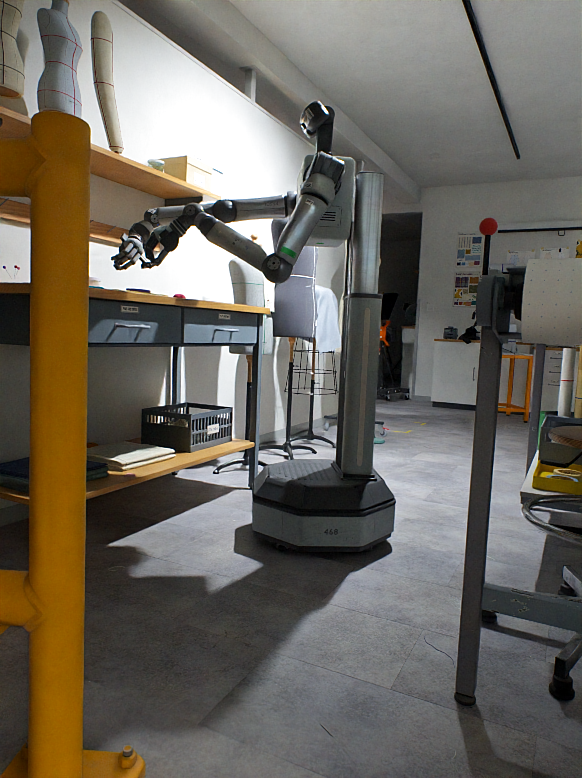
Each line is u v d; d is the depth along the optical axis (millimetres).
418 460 3692
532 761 1085
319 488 2001
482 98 4285
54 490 829
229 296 3498
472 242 6691
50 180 788
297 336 3400
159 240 1932
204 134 3147
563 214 6261
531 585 1868
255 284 3055
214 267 3333
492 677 1350
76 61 2128
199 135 3108
